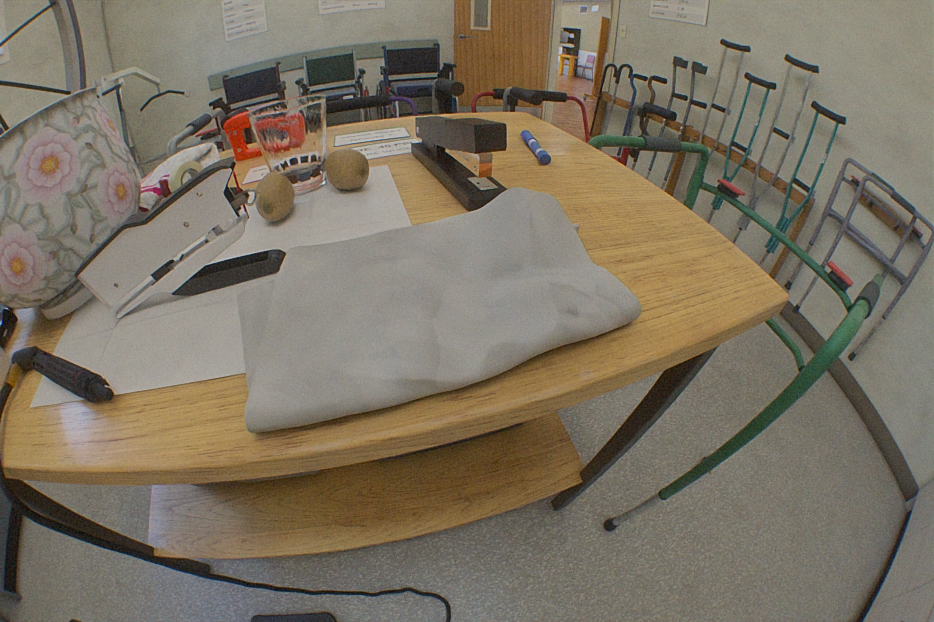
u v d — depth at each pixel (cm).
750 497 72.8
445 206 33.4
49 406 14.6
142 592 50.7
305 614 57.7
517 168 41.5
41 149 13.1
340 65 241.6
